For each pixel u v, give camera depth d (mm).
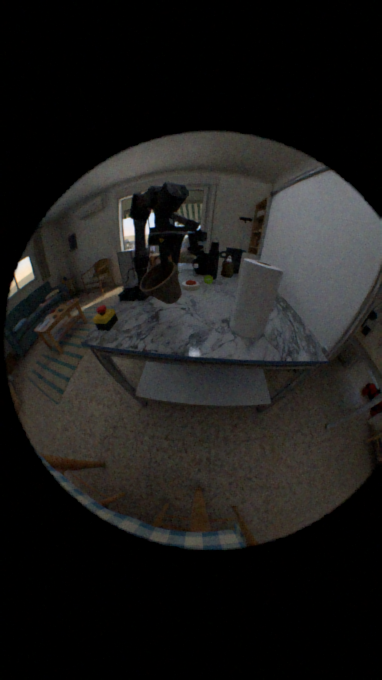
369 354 438
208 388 755
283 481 442
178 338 376
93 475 292
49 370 707
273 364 379
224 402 697
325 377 1128
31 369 559
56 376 708
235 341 391
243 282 311
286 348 392
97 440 508
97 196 785
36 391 452
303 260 505
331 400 902
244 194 1259
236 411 869
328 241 299
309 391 1001
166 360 370
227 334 411
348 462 355
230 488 448
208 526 106
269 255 902
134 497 296
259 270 261
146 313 458
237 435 734
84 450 401
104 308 338
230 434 739
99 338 336
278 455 604
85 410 632
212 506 343
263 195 1217
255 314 345
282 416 835
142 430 676
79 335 1201
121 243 1830
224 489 443
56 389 618
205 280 730
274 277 266
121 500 240
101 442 511
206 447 662
